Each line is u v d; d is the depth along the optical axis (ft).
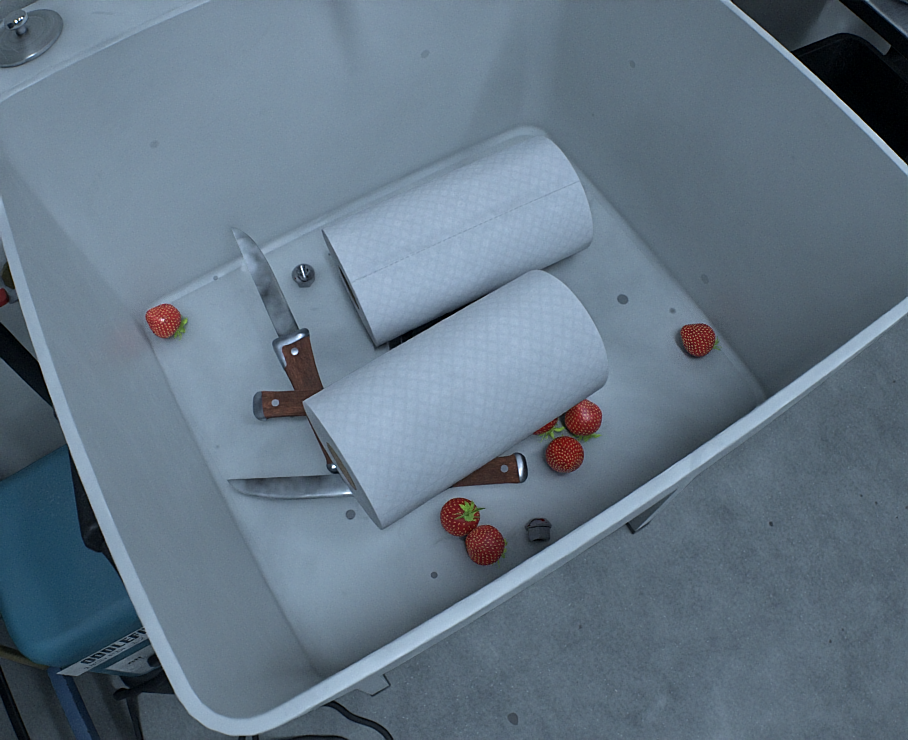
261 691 1.369
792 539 3.979
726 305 2.359
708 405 2.364
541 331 1.968
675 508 4.057
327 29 1.993
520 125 2.828
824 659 3.687
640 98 2.236
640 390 2.383
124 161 1.957
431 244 2.144
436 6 2.134
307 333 2.337
